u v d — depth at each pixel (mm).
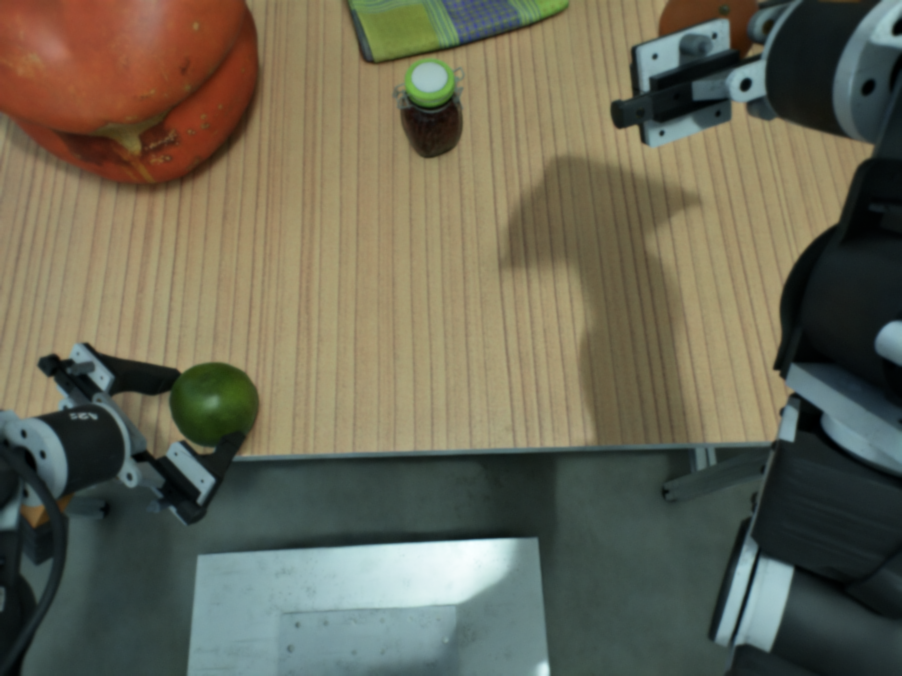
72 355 498
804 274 262
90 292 625
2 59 488
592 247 644
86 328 613
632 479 1346
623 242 646
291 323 616
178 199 658
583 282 632
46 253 638
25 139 679
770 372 604
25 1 486
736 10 341
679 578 1286
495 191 664
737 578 277
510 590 834
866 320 231
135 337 611
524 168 672
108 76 504
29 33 487
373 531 1310
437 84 596
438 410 590
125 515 1317
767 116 296
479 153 678
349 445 580
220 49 539
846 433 242
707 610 1268
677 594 1276
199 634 816
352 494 1333
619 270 636
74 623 1254
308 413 589
